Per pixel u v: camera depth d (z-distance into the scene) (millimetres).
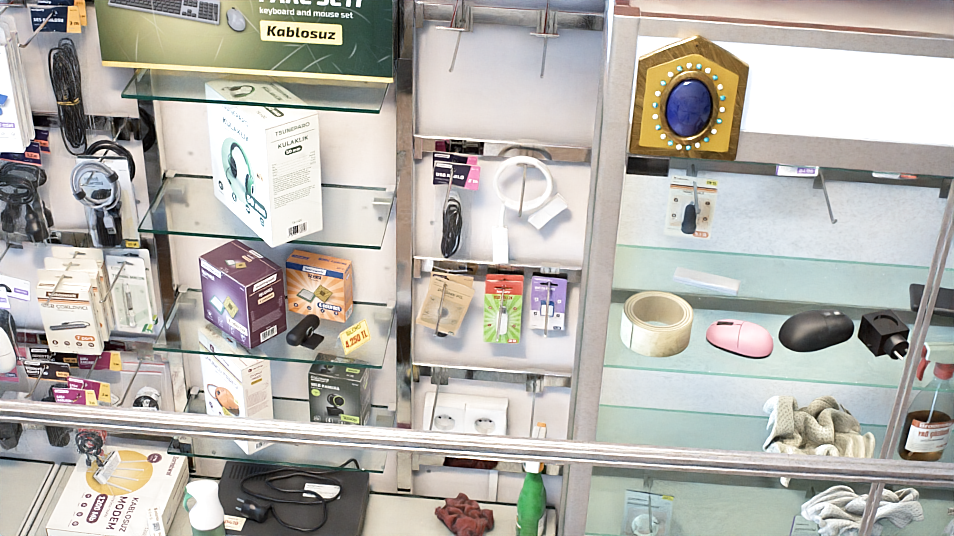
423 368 2475
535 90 2165
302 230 2147
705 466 1478
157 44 2074
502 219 2235
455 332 2375
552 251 2333
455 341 2461
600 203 1771
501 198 2219
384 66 2060
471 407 2495
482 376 2472
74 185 2159
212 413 2501
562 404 2520
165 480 2556
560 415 2535
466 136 2206
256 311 2268
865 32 1606
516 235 2322
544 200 2213
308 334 2304
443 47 2138
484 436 1492
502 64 2145
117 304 2412
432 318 2363
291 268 2337
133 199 2354
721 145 1695
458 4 2070
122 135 2256
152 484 2546
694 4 1668
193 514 2275
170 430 1504
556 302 2353
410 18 2083
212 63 2084
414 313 2434
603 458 1484
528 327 2428
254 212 2137
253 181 2102
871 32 1606
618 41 1640
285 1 2014
